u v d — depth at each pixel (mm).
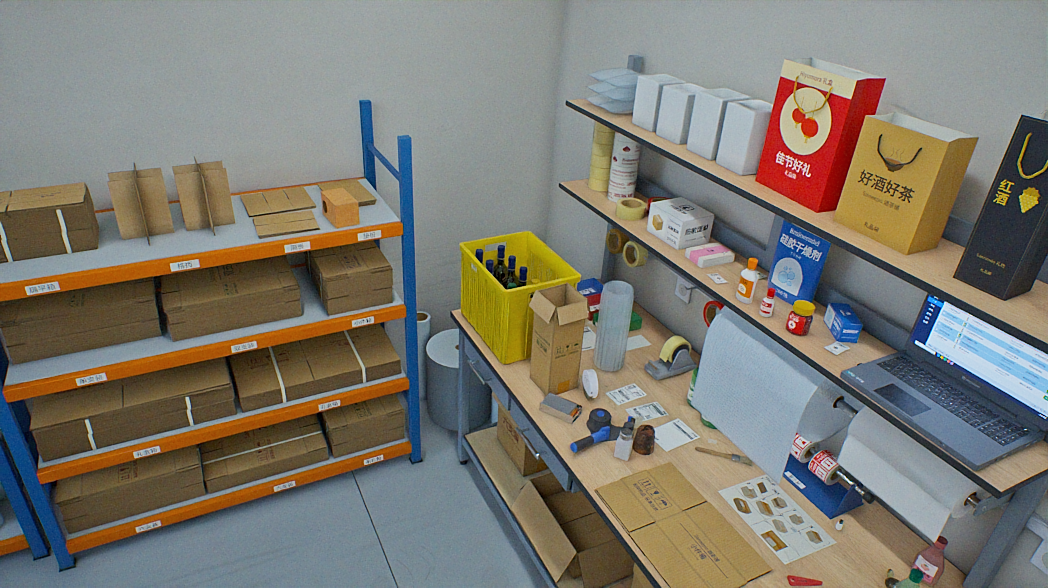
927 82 1709
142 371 2473
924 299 1824
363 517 2994
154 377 2729
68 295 2490
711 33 2337
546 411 2343
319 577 2727
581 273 3442
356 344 3119
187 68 2575
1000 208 1389
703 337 2677
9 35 2297
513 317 2480
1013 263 1389
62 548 2664
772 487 2091
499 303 2480
